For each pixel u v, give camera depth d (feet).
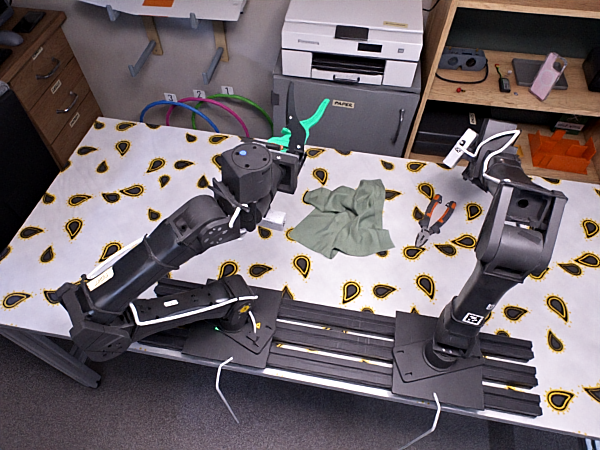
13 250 3.572
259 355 2.921
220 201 2.026
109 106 7.034
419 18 4.235
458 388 2.809
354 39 4.039
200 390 5.139
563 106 4.610
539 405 2.794
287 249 3.612
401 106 4.600
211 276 3.449
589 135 5.746
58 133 5.988
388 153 5.199
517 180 2.042
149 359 5.352
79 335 1.869
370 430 4.903
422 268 3.519
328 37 4.107
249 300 2.691
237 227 2.012
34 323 3.196
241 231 2.077
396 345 2.975
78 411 4.985
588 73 4.820
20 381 5.177
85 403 5.037
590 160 5.598
